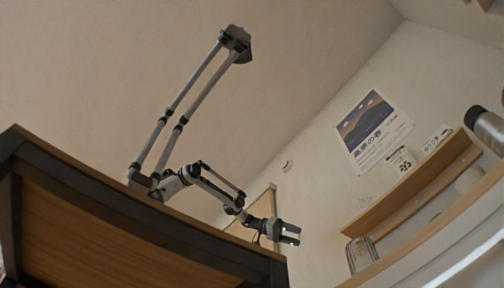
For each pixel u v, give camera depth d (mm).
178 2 1593
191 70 1825
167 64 1802
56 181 323
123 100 1934
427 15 1234
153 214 381
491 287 241
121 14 1618
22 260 502
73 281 525
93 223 414
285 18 1646
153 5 1598
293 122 2020
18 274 494
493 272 249
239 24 1670
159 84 1874
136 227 361
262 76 1846
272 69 1820
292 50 1752
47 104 1939
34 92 1882
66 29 1646
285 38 1712
